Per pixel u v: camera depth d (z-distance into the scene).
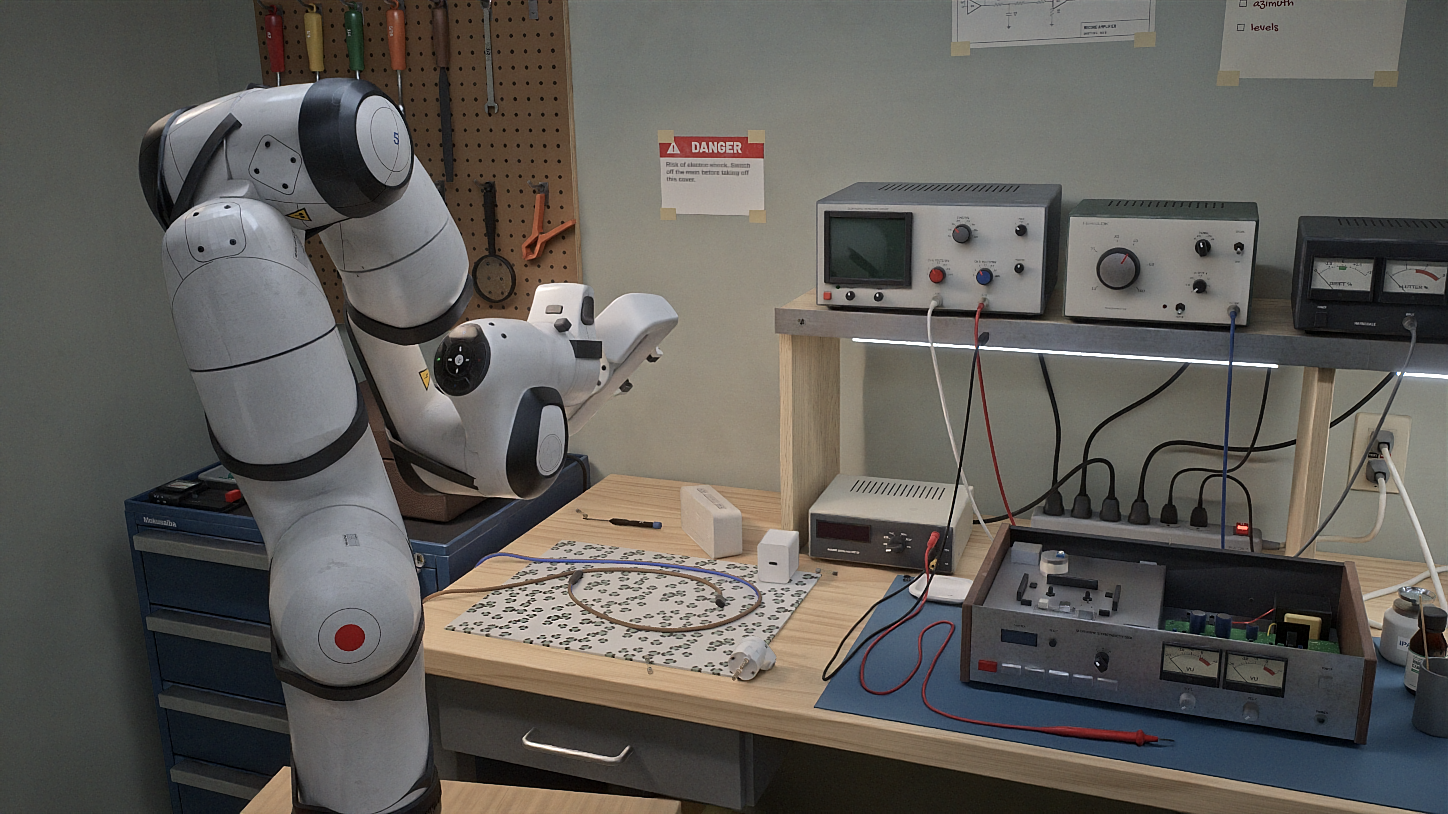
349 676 0.912
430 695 1.666
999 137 1.844
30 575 2.037
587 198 2.116
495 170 2.141
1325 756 1.292
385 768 1.008
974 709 1.399
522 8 2.045
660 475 2.204
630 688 1.482
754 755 1.483
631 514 2.021
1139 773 1.277
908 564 1.759
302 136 0.908
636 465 2.216
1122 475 1.907
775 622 1.620
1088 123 1.794
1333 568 1.520
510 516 1.989
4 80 1.925
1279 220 1.736
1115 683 1.371
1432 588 1.684
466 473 1.239
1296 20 1.665
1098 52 1.765
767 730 1.427
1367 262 1.447
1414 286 1.435
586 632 1.604
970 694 1.432
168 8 2.208
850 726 1.386
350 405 0.952
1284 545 1.801
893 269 1.651
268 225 0.900
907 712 1.396
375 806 1.012
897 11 1.851
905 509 1.784
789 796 2.280
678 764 1.497
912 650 1.539
